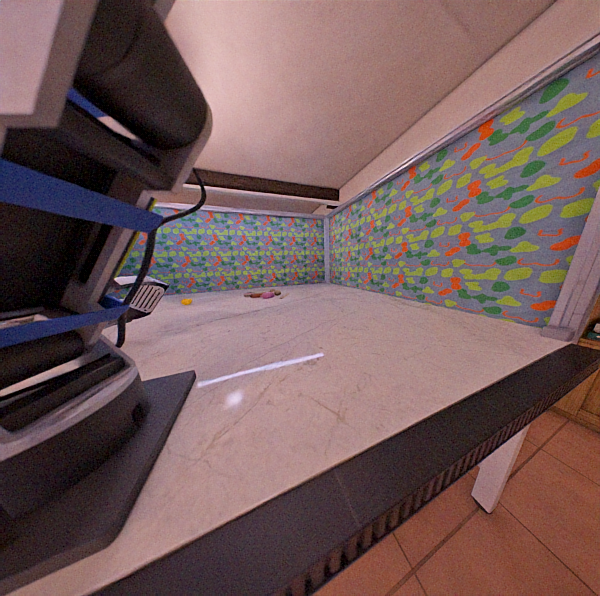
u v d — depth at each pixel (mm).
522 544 374
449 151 427
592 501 435
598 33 230
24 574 74
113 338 350
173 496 104
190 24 726
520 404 162
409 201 546
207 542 87
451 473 123
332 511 96
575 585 325
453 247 445
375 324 376
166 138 85
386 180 610
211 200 2641
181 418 157
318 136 1392
